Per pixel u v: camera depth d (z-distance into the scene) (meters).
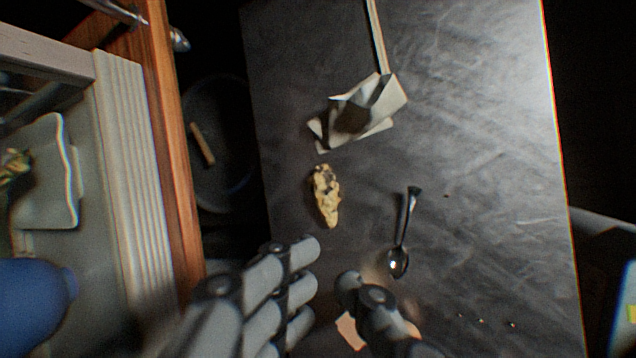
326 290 0.364
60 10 1.398
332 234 0.352
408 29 0.287
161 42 0.234
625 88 0.842
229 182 0.682
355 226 0.336
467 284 0.281
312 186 0.342
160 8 0.238
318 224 0.361
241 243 0.672
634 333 0.261
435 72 0.279
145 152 0.227
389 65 0.300
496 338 0.272
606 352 0.274
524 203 0.252
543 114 0.240
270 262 0.076
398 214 0.309
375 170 0.318
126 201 0.205
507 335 0.267
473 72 0.263
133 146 0.217
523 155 0.249
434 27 0.276
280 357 0.087
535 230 0.250
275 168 0.388
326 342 0.371
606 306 0.278
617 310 0.266
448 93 0.274
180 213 0.230
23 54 0.161
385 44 0.300
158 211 0.231
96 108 0.217
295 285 0.093
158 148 0.235
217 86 0.695
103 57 0.203
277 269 0.077
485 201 0.267
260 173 0.651
